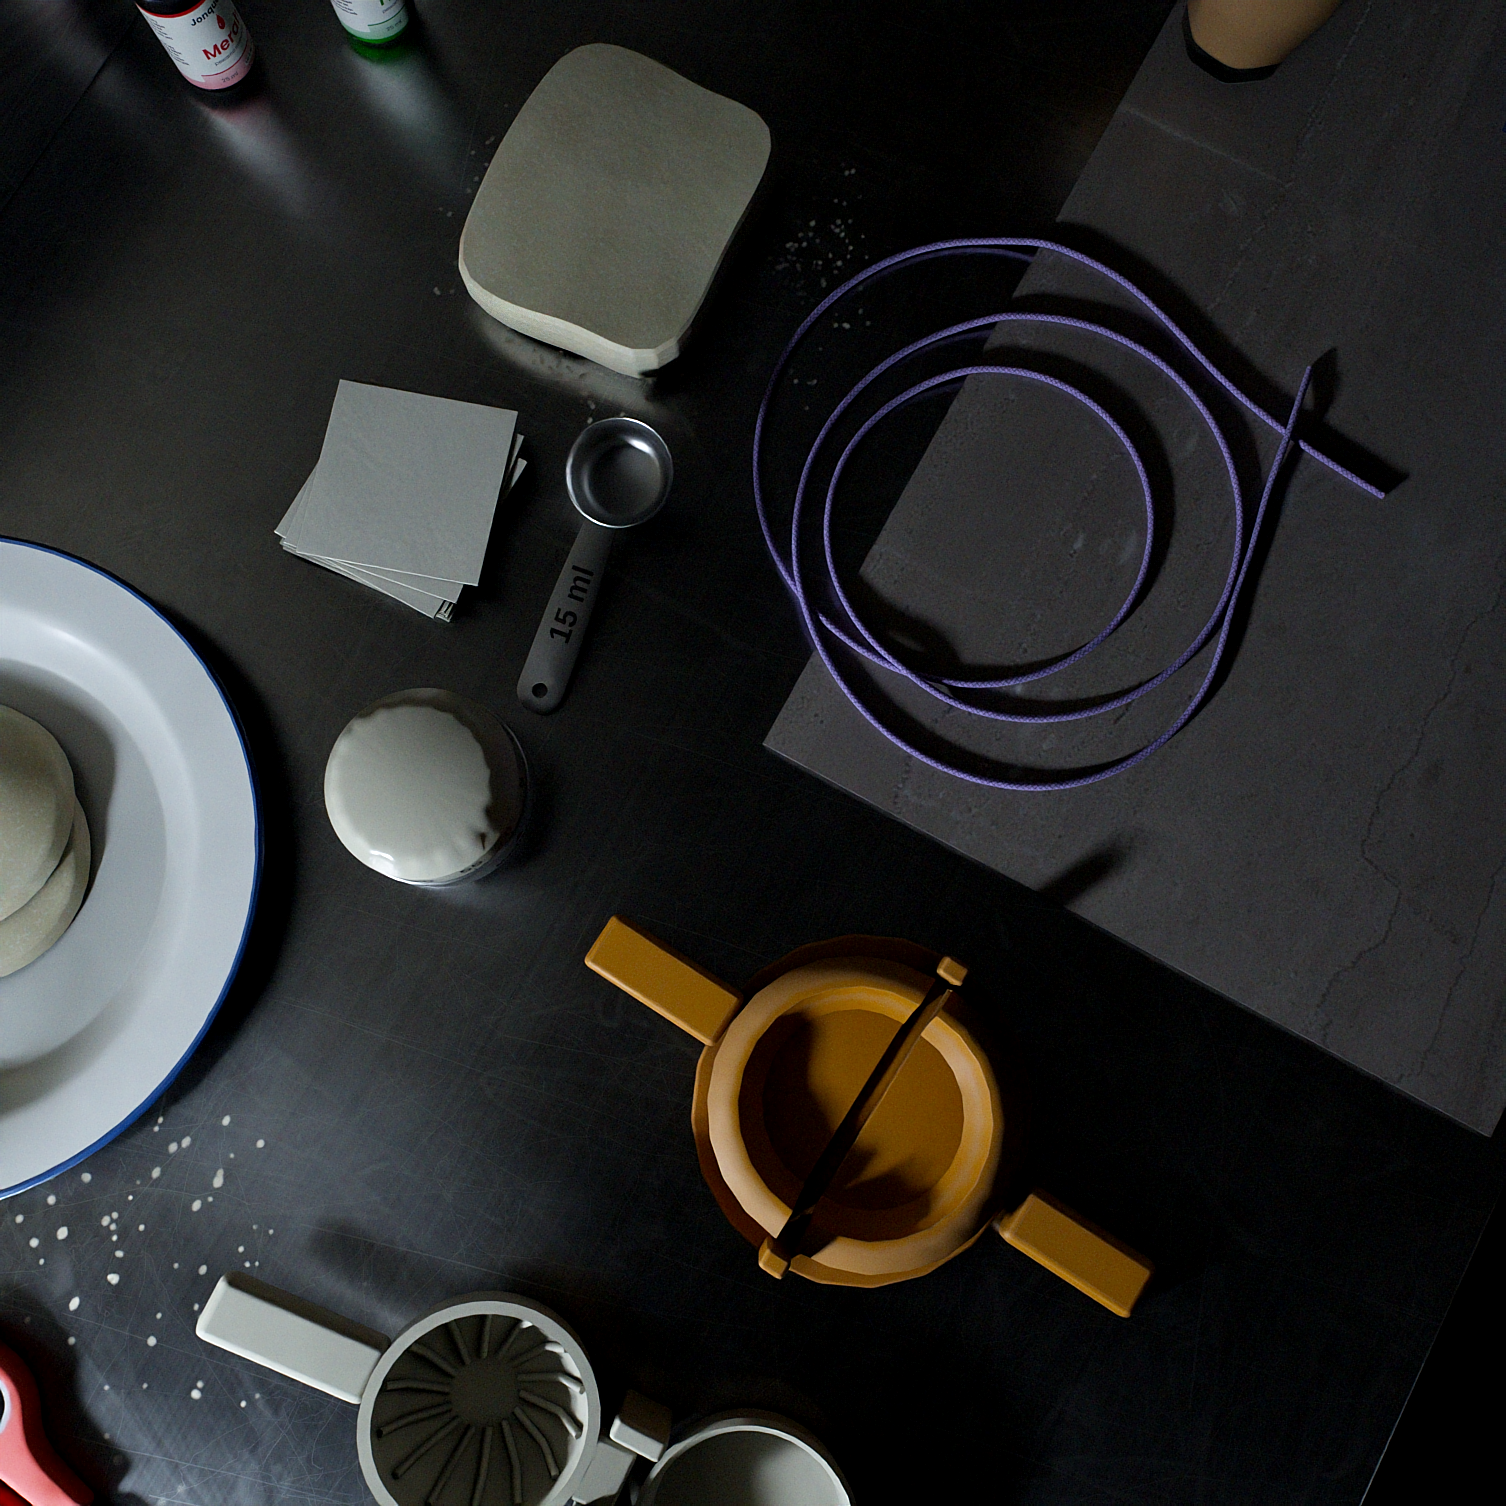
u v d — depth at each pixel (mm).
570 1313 436
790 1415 431
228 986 431
